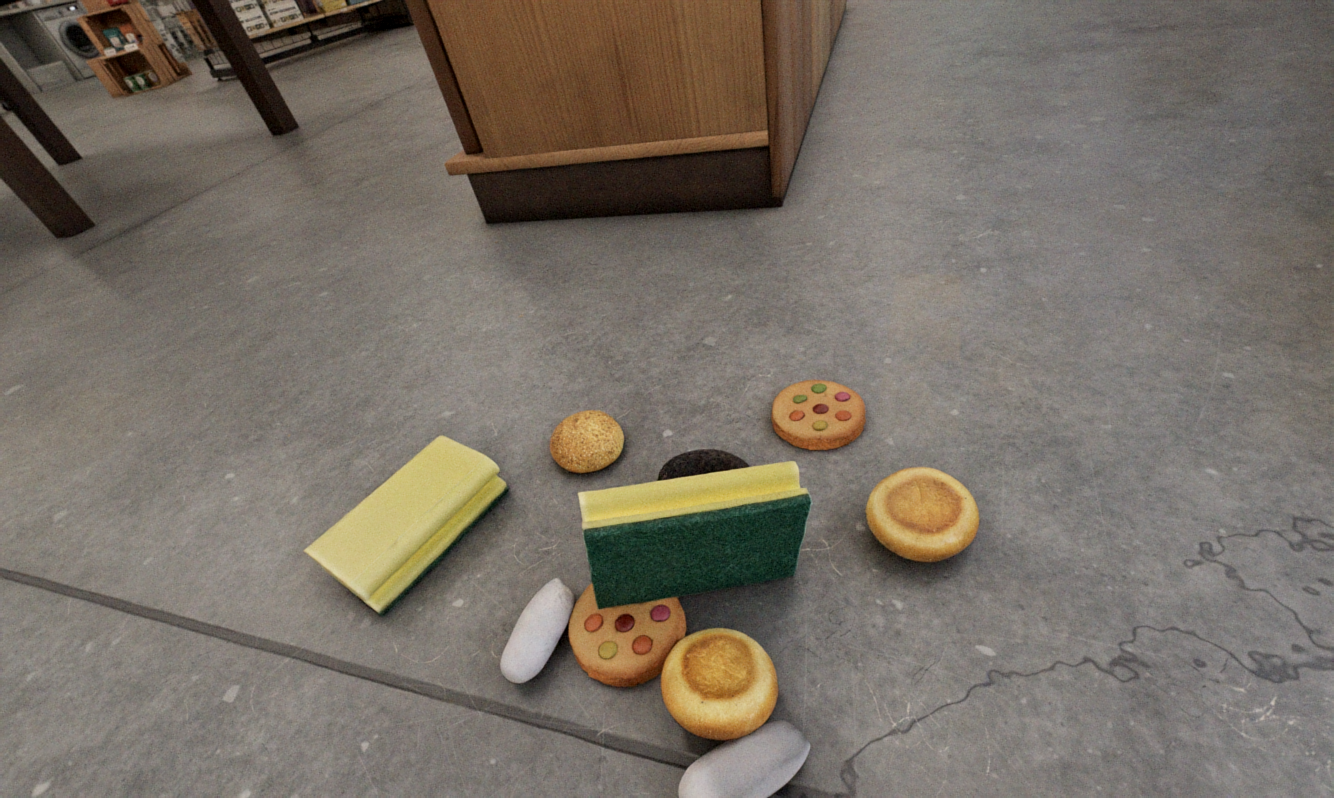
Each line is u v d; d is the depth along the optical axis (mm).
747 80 793
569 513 523
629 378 655
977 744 334
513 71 876
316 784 387
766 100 805
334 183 1522
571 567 479
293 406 745
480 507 530
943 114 1074
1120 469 450
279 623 492
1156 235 669
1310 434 442
